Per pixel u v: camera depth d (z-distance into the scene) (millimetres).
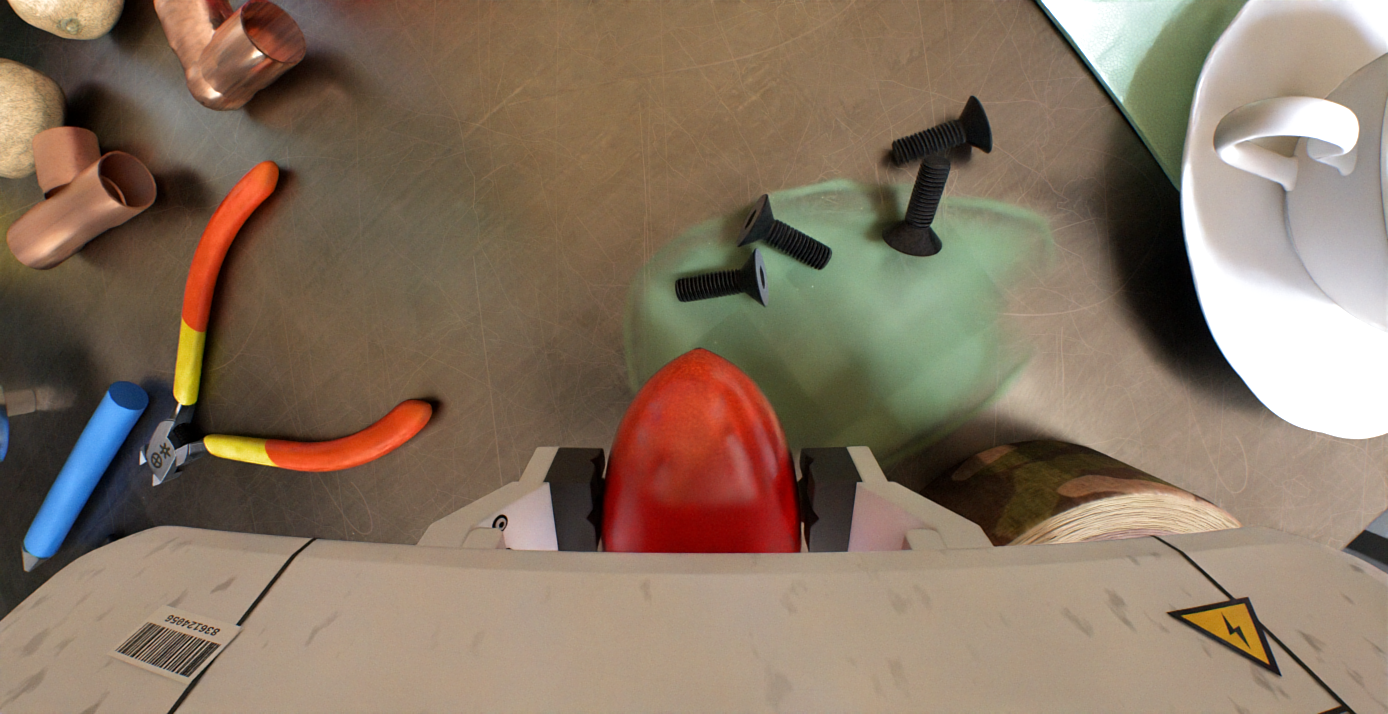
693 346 177
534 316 182
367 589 70
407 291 186
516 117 177
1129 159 158
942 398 170
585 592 71
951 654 60
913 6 160
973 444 172
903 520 100
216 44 157
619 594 71
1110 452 167
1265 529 75
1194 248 139
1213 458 163
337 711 53
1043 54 157
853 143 167
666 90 171
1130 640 59
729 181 172
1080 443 168
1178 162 153
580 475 115
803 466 124
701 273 174
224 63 159
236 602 67
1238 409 161
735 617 67
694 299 171
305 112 184
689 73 170
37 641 56
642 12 169
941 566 74
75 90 195
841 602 68
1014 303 166
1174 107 152
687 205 174
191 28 159
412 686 57
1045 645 60
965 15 159
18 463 219
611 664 60
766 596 70
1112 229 161
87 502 215
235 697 53
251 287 193
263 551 77
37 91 172
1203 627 59
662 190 174
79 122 196
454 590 71
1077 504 122
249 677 56
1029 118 160
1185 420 163
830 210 169
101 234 200
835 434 175
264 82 170
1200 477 164
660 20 169
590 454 123
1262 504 163
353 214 186
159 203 195
